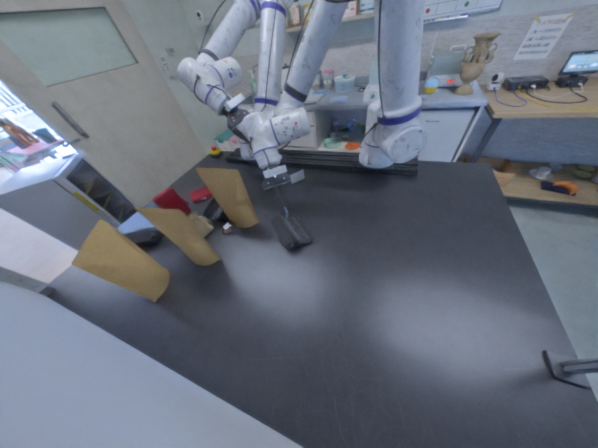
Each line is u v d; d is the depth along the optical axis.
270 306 0.667
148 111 1.808
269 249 0.834
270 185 0.794
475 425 0.426
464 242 0.725
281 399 0.500
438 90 1.459
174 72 1.998
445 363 0.502
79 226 1.664
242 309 0.674
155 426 0.263
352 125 2.054
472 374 0.481
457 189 0.915
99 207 1.650
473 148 1.928
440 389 0.471
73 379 0.286
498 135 1.783
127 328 0.687
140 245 0.945
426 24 1.457
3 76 1.118
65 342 0.416
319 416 0.470
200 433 0.298
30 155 2.328
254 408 0.496
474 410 0.440
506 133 1.753
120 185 1.718
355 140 1.971
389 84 0.652
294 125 0.709
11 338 0.324
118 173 1.689
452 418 0.437
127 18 1.556
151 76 1.778
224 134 2.595
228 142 2.500
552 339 0.504
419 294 0.625
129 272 0.645
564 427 0.407
